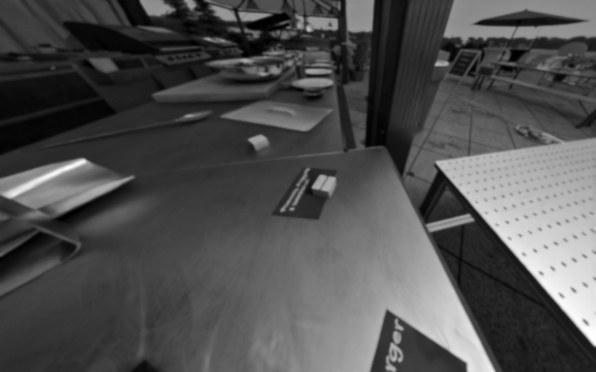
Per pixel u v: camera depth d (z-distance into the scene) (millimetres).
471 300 647
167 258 198
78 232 219
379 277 190
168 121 477
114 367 133
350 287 181
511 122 2172
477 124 2078
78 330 148
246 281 182
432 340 151
